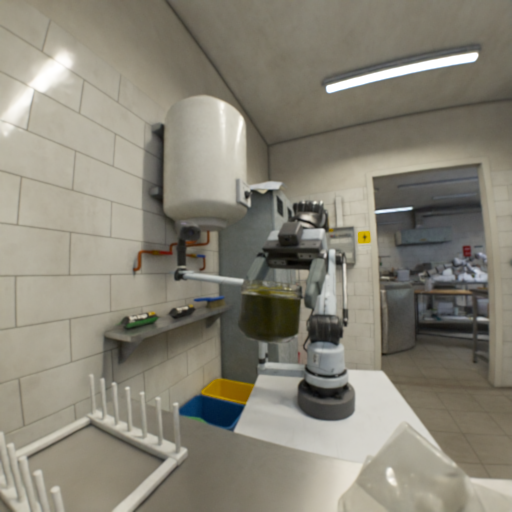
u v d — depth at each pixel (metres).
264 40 1.437
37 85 0.609
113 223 0.866
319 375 0.554
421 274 3.899
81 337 0.729
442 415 1.537
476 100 1.889
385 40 1.401
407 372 2.304
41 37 0.601
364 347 2.285
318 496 0.253
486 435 1.248
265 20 1.296
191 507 0.242
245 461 0.317
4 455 0.224
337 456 0.401
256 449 0.341
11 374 0.538
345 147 2.442
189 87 1.353
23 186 0.590
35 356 0.598
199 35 1.382
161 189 1.037
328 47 1.485
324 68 1.671
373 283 2.273
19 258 0.580
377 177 2.335
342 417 0.511
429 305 5.525
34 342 0.600
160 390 1.038
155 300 1.049
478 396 1.700
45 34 0.610
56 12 0.633
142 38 0.999
